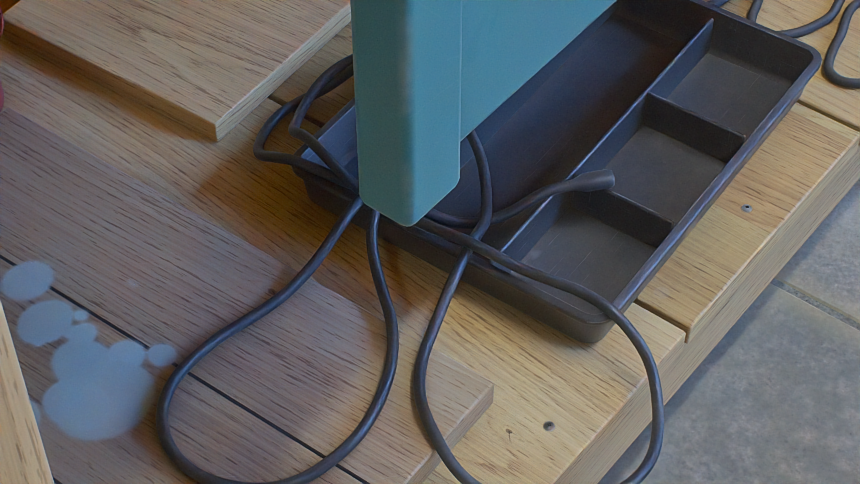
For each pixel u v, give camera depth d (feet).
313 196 3.562
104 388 3.173
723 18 3.846
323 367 3.210
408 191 1.652
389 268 3.470
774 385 4.161
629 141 3.709
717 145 3.644
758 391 4.149
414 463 3.059
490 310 3.392
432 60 1.558
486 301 3.408
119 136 3.739
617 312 3.212
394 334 3.236
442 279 3.449
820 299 4.353
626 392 3.250
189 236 3.443
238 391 3.172
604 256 3.477
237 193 3.618
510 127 3.741
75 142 3.727
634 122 3.688
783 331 4.279
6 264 3.393
